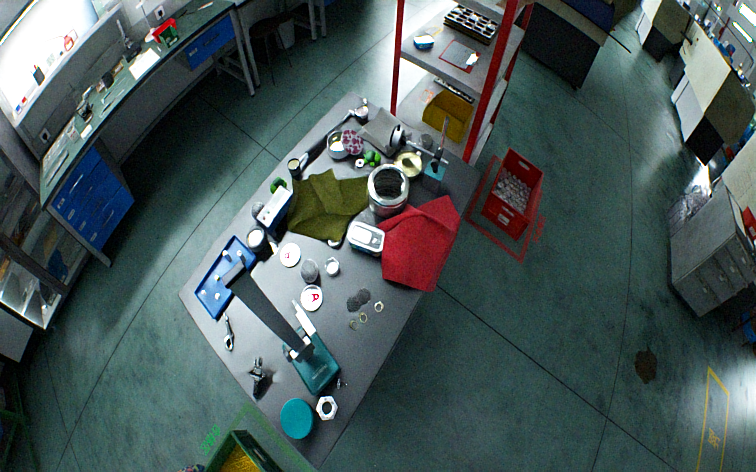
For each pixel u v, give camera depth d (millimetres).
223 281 266
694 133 2386
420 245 773
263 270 761
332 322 709
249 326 692
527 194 1916
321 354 642
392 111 1510
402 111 1553
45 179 978
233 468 1115
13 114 701
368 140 962
